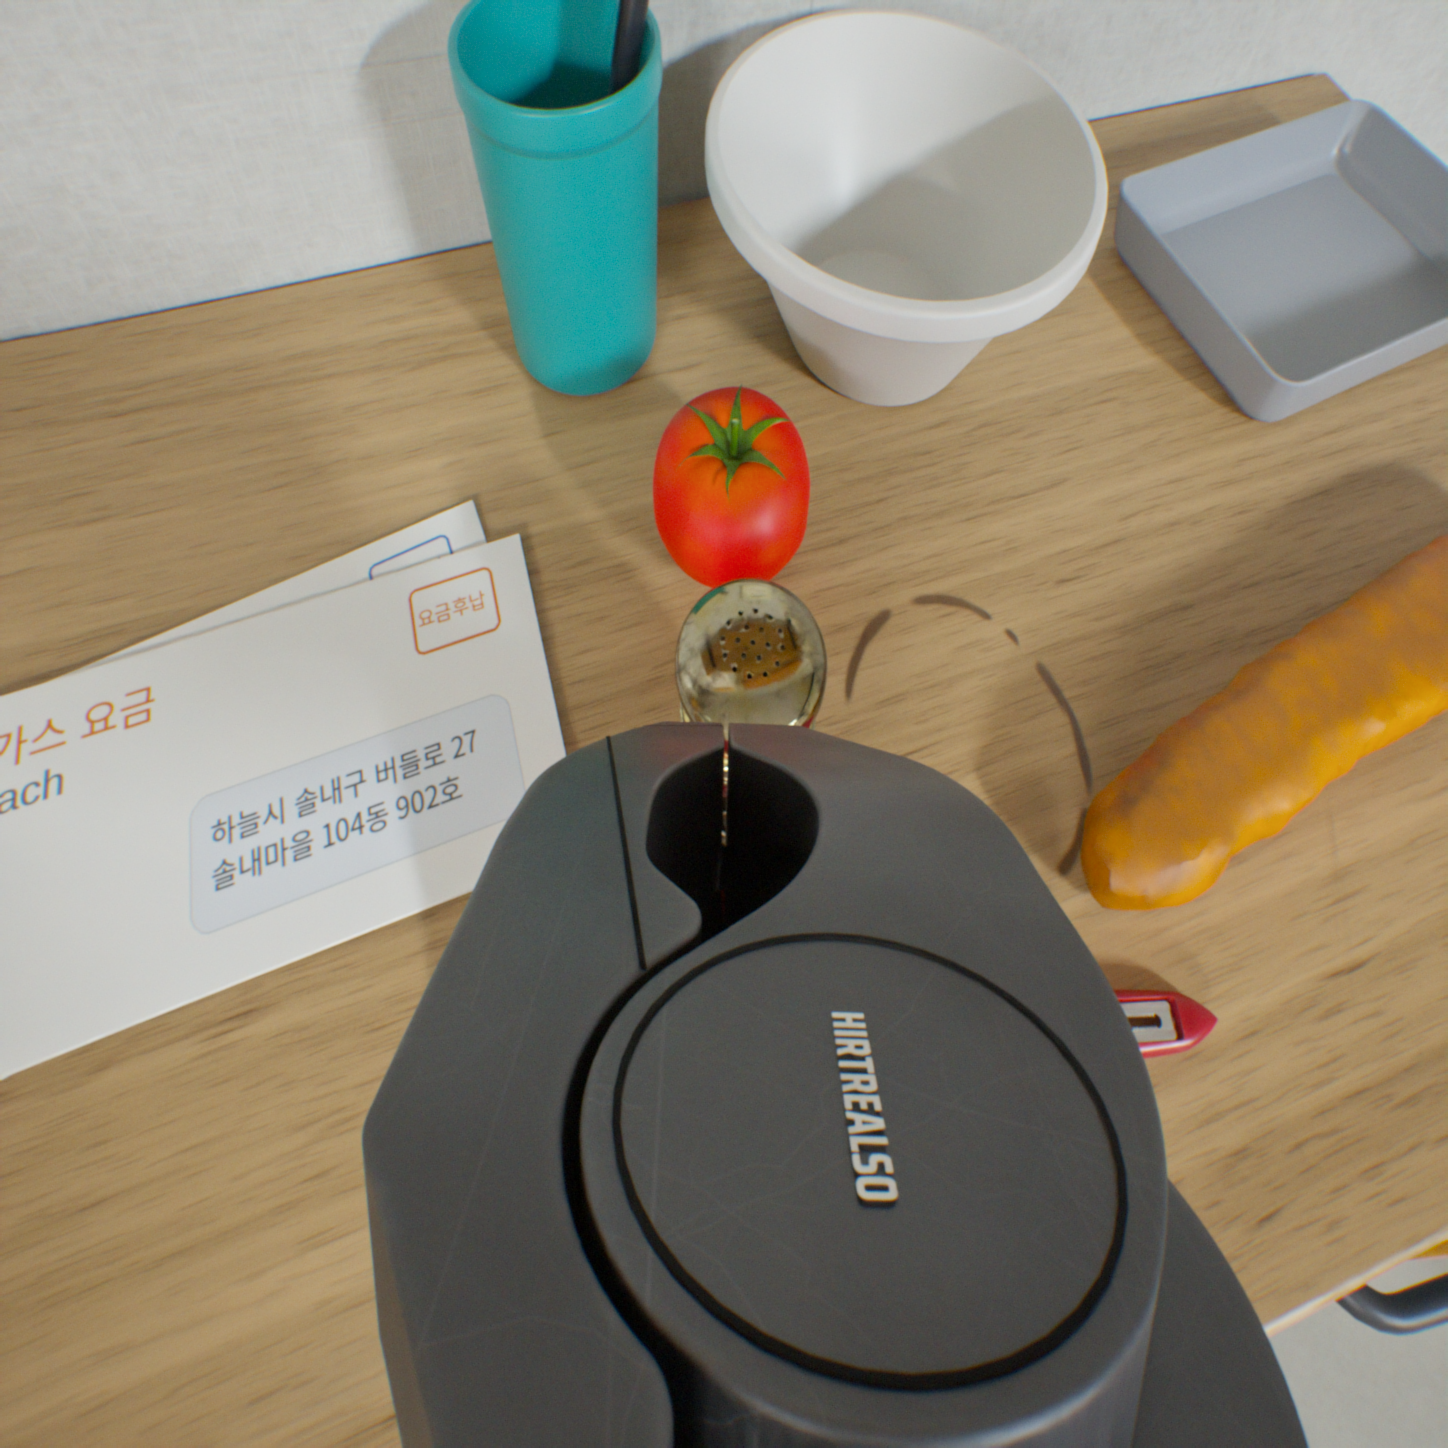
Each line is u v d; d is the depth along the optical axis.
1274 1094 0.252
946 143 0.382
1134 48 0.455
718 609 0.238
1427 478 0.363
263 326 0.373
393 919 0.261
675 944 0.079
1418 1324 0.318
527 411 0.357
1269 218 0.434
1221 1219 0.237
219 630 0.302
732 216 0.306
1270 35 0.479
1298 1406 0.906
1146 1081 0.066
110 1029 0.244
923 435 0.361
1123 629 0.323
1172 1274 0.068
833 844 0.096
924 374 0.337
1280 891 0.280
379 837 0.272
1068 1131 0.061
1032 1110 0.063
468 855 0.270
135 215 0.352
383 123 0.359
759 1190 0.056
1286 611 0.330
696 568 0.297
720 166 0.316
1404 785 0.299
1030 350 0.387
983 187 0.376
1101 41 0.446
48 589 0.310
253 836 0.270
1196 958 0.269
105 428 0.344
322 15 0.328
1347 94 0.527
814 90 0.373
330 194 0.371
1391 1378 0.921
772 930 0.081
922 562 0.332
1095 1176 0.058
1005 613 0.323
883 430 0.361
